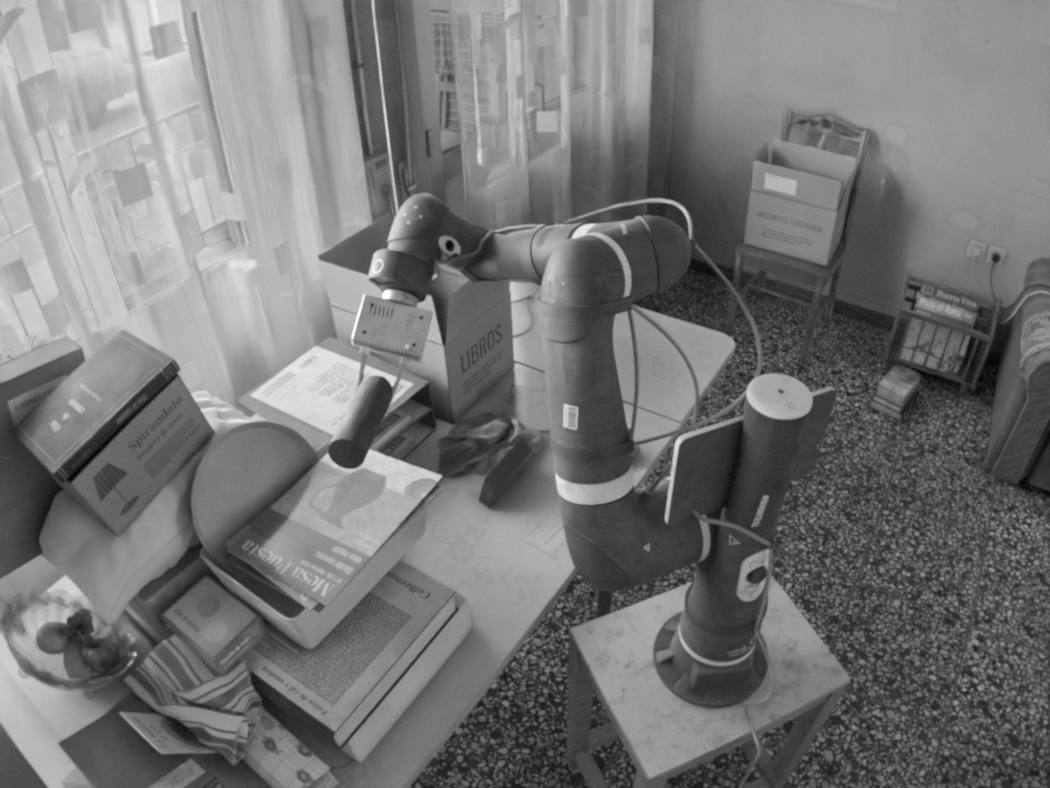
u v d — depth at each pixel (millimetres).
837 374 3000
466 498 1500
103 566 982
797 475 1032
